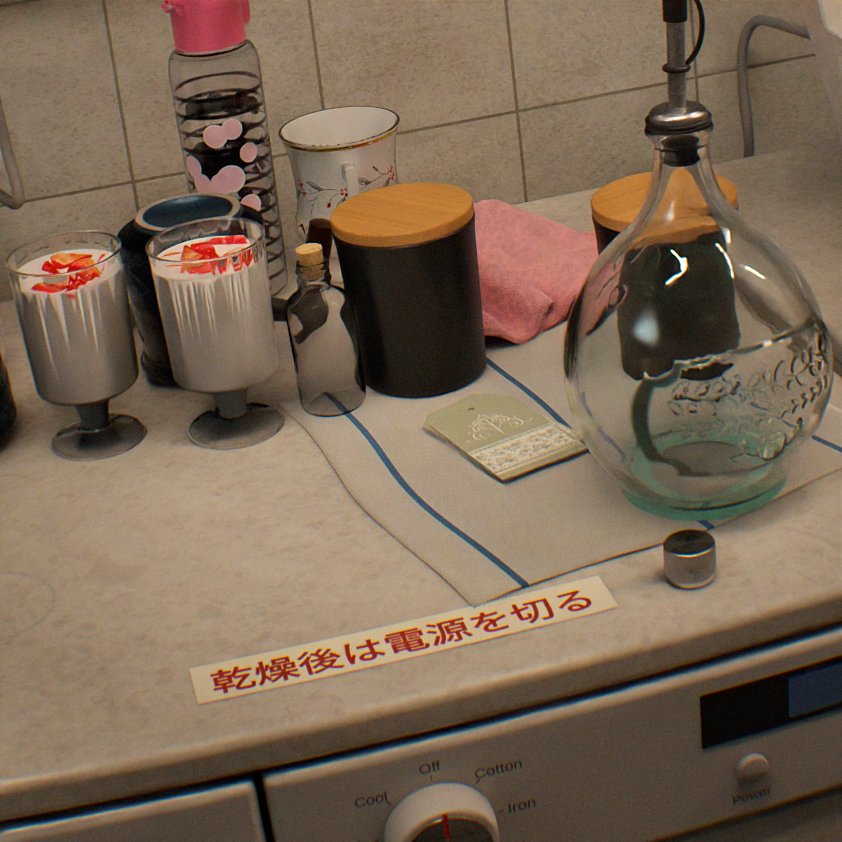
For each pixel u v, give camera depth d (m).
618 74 1.408
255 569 0.884
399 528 0.906
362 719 0.760
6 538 0.937
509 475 0.939
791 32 1.363
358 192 1.188
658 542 0.861
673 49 0.850
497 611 0.823
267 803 0.762
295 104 1.352
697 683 0.795
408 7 1.355
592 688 0.785
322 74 1.351
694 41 1.417
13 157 1.204
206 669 0.801
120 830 0.743
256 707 0.769
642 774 0.801
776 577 0.820
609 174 1.427
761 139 1.452
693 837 0.823
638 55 1.408
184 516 0.944
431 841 0.757
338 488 0.957
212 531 0.926
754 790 0.820
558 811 0.795
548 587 0.838
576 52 1.395
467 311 1.046
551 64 1.393
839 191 1.285
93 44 1.305
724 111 1.438
